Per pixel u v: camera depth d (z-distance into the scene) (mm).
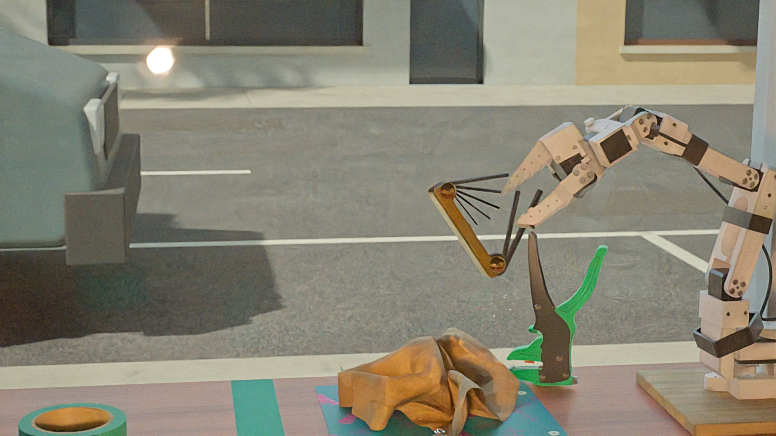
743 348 1394
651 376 1476
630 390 1472
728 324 1370
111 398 1430
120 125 6940
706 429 1322
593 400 1436
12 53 5863
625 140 1294
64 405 1260
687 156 1323
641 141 1335
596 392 1464
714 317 1382
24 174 5177
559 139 1306
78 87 5581
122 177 5603
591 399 1440
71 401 1419
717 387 1426
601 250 1435
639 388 1479
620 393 1461
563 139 1306
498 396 1408
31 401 1418
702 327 1413
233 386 1474
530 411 1395
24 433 1186
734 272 1362
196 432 1326
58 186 5206
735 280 1368
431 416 1360
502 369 1442
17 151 5156
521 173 1306
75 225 5224
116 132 6417
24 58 5853
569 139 1306
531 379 1486
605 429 1345
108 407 1255
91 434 1181
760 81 1627
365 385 1340
